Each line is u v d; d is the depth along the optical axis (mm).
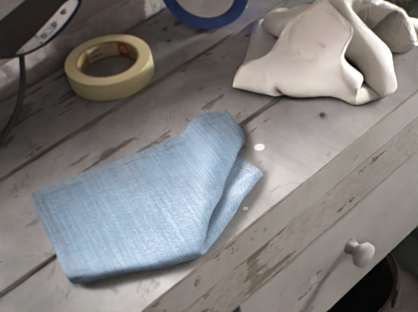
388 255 1495
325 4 965
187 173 882
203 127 915
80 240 823
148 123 952
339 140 922
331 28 965
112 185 877
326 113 955
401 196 1111
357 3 989
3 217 852
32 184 886
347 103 967
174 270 795
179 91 993
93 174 892
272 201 857
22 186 884
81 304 770
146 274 793
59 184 883
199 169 876
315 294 1049
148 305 767
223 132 909
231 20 1076
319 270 1026
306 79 938
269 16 1050
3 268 804
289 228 902
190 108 969
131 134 939
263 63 953
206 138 902
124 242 815
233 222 838
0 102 998
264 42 1057
